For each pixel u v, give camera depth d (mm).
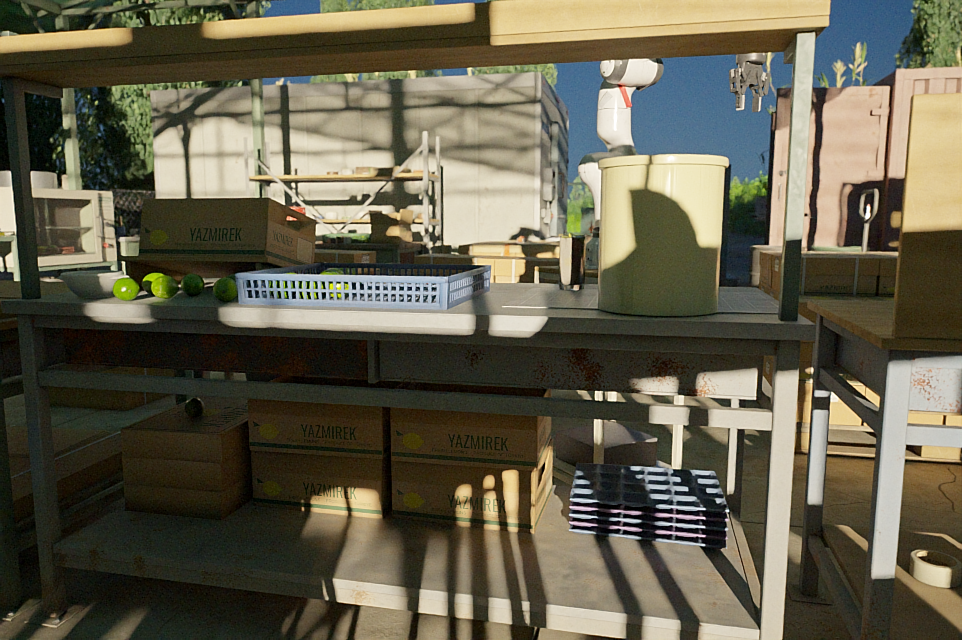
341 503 2014
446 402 1540
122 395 3891
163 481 2008
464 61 1537
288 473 2041
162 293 1741
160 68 1604
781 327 1339
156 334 1773
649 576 1670
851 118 7527
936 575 1617
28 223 1742
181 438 1978
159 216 2043
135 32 1565
